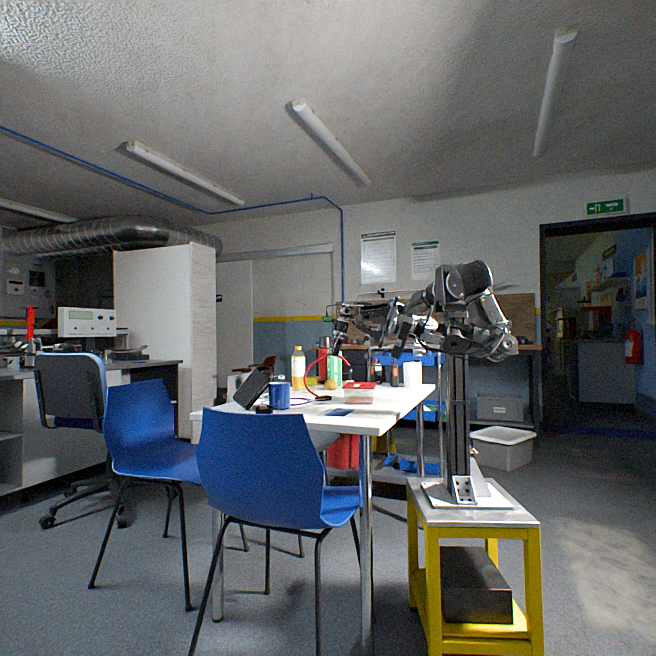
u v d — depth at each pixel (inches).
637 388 205.18
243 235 224.43
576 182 164.49
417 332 45.63
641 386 199.34
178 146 137.43
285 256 217.95
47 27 85.68
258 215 216.13
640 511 93.63
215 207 202.13
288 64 96.75
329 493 57.49
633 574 69.69
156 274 159.89
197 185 172.65
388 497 101.58
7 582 69.69
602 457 133.19
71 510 97.31
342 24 84.78
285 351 217.56
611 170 160.16
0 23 84.85
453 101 112.96
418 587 57.09
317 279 210.72
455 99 112.04
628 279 212.22
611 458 132.15
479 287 47.10
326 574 69.62
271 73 99.95
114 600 64.06
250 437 45.04
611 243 247.62
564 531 84.17
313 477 43.72
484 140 135.92
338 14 82.20
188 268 153.94
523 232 171.49
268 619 59.04
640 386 200.76
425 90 107.67
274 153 143.07
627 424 180.09
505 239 174.07
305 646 53.96
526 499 100.02
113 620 59.66
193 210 206.68
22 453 101.16
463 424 53.62
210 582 49.95
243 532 77.09
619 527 86.02
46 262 237.80
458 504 50.68
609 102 115.60
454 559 55.62
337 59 95.22
